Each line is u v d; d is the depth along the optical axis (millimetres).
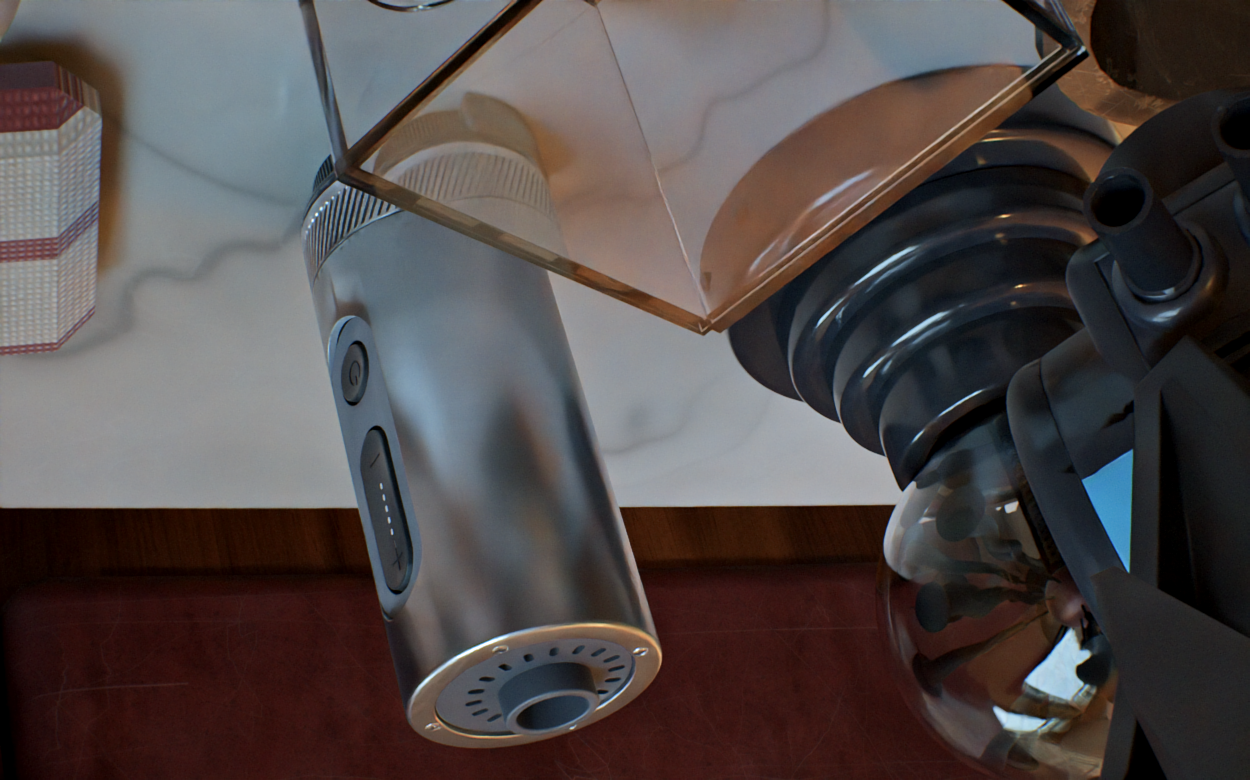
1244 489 221
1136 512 230
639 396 472
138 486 448
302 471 461
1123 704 209
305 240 369
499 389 333
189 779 781
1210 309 247
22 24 326
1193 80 382
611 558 323
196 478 451
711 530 1050
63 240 342
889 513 1109
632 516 1035
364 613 862
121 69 341
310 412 442
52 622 799
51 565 883
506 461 325
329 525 957
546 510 321
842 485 534
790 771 900
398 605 326
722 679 917
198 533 925
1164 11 383
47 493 441
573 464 330
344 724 825
